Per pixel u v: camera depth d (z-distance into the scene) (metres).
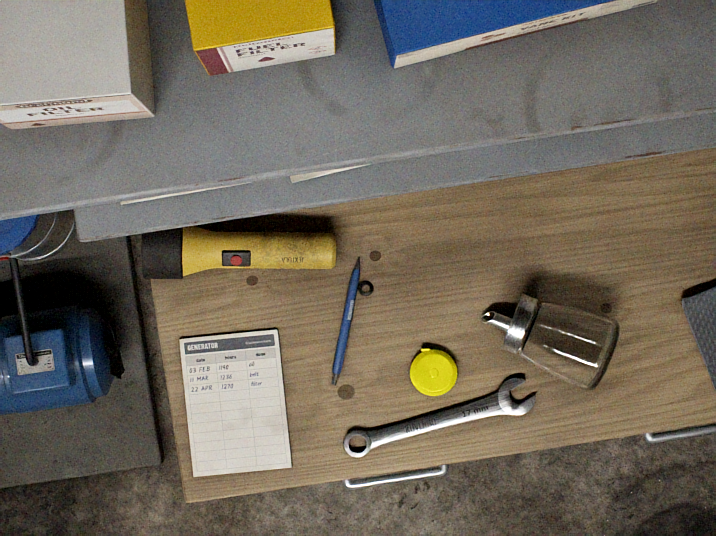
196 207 1.198
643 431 1.614
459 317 1.616
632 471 2.491
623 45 0.880
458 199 1.619
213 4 0.789
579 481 2.491
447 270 1.617
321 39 0.820
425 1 0.830
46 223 1.812
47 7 0.779
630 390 1.615
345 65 0.879
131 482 2.490
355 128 0.878
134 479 2.490
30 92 0.778
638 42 0.880
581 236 1.618
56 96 0.778
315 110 0.878
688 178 1.619
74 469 2.440
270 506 2.489
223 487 1.612
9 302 2.445
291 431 1.613
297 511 2.489
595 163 1.201
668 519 2.489
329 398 1.614
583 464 2.491
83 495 2.489
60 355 2.216
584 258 1.617
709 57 0.879
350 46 0.879
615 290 1.617
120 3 0.779
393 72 0.879
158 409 2.492
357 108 0.879
